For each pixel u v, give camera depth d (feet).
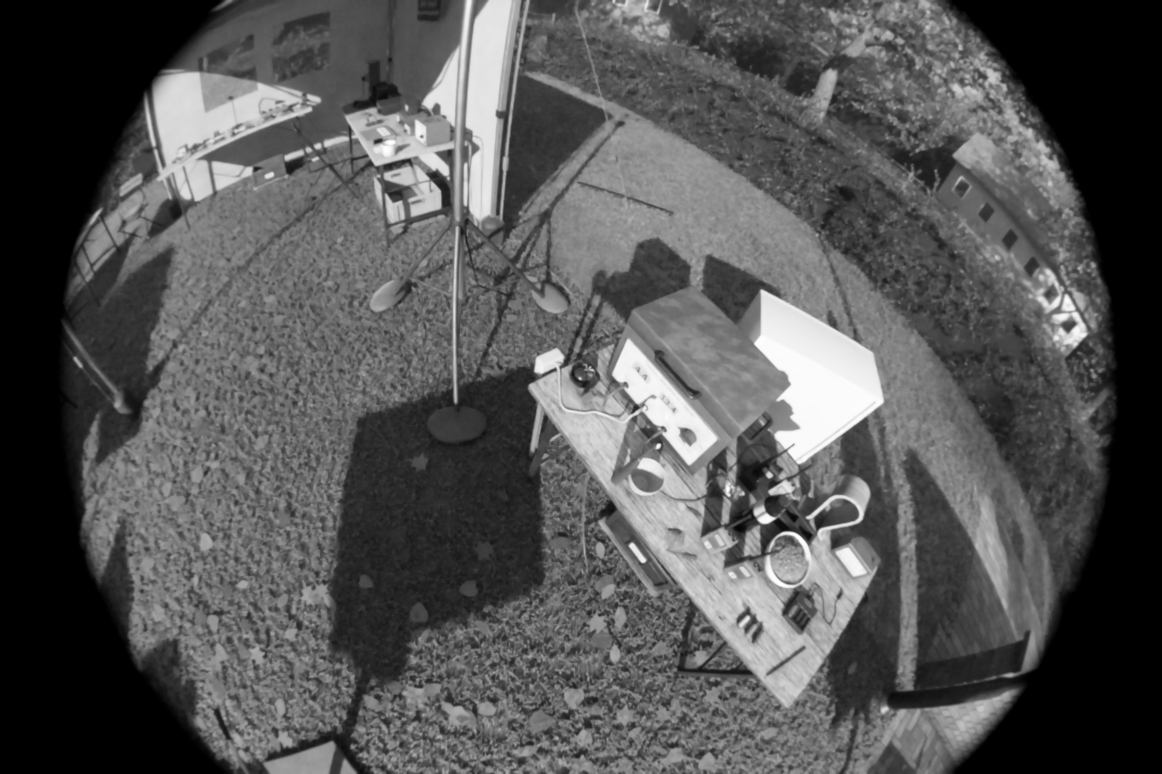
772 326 5.080
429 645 3.999
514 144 12.173
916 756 3.089
